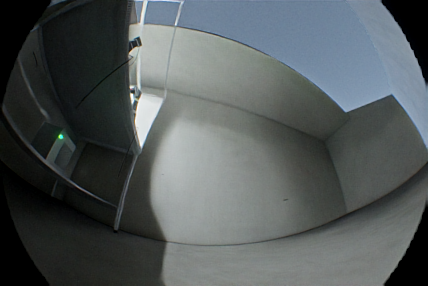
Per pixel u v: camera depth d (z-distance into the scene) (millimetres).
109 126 866
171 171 1500
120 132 928
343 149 2604
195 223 1240
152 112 1573
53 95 464
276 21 1227
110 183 1144
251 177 1799
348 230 481
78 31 236
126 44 404
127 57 469
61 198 702
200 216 1302
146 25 1277
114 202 1053
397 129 902
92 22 240
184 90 2350
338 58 1330
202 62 1899
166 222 1151
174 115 2021
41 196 302
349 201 2023
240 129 2306
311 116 2652
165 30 1405
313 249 434
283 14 1068
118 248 377
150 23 1434
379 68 824
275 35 1486
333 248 315
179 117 2029
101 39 339
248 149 2090
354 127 2280
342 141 2671
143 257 385
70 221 349
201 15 1352
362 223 437
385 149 1260
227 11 1245
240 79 2135
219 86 2275
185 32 1467
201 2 1116
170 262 414
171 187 1391
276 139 2497
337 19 691
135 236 867
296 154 2457
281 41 1562
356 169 2069
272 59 1759
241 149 2042
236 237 1258
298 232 1456
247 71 1997
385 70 715
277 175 1968
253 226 1386
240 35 1661
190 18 1410
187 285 219
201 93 2407
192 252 712
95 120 800
